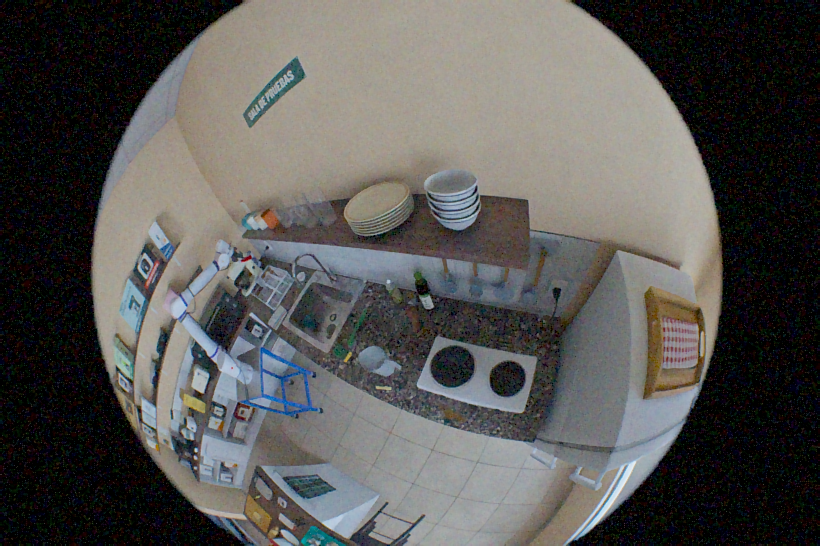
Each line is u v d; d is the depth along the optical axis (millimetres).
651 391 106
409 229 545
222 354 1024
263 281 1586
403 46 261
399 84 364
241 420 1422
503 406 621
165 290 944
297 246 1391
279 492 469
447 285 943
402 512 819
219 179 1091
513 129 360
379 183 678
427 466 1140
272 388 1877
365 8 146
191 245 1244
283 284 1568
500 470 934
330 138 574
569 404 449
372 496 914
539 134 335
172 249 879
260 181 919
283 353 2053
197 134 661
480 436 1209
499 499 716
